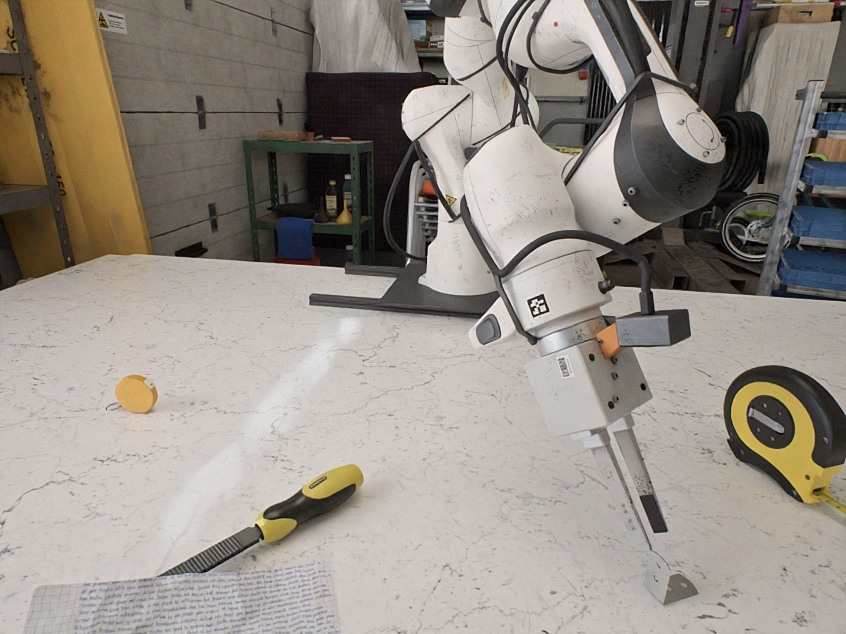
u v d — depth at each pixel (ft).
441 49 15.483
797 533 1.682
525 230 1.488
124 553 1.566
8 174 5.444
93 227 5.520
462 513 1.743
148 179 7.623
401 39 15.257
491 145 1.542
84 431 2.150
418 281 3.812
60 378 2.563
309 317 3.363
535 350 2.947
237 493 1.818
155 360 2.760
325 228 9.556
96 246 5.615
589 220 1.603
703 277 11.278
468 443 2.111
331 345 2.969
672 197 1.403
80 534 1.633
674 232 14.250
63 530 1.648
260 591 1.442
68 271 4.216
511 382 2.594
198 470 1.930
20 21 4.612
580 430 1.417
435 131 3.242
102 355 2.806
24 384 2.503
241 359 2.786
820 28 13.280
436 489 1.852
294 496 1.669
